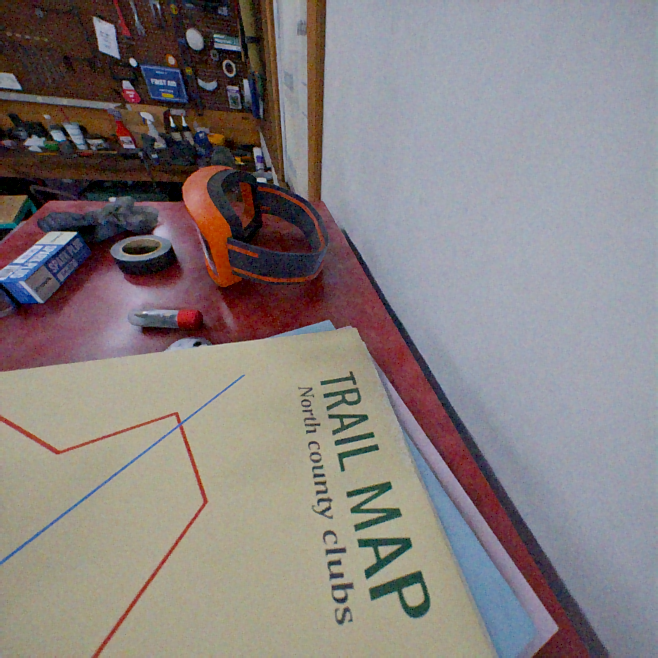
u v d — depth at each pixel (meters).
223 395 0.181
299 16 0.695
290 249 0.378
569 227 0.151
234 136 2.768
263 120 1.413
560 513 0.180
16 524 0.130
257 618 0.114
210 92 2.509
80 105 2.368
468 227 0.220
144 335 0.250
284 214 0.405
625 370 0.137
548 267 0.164
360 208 0.439
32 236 0.345
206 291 0.300
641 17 0.119
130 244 0.323
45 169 2.098
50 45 2.148
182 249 0.355
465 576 0.131
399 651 0.111
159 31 2.229
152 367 0.192
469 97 0.205
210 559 0.125
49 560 0.122
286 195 0.386
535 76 0.160
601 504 0.156
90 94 2.356
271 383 0.190
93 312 0.265
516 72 0.170
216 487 0.144
